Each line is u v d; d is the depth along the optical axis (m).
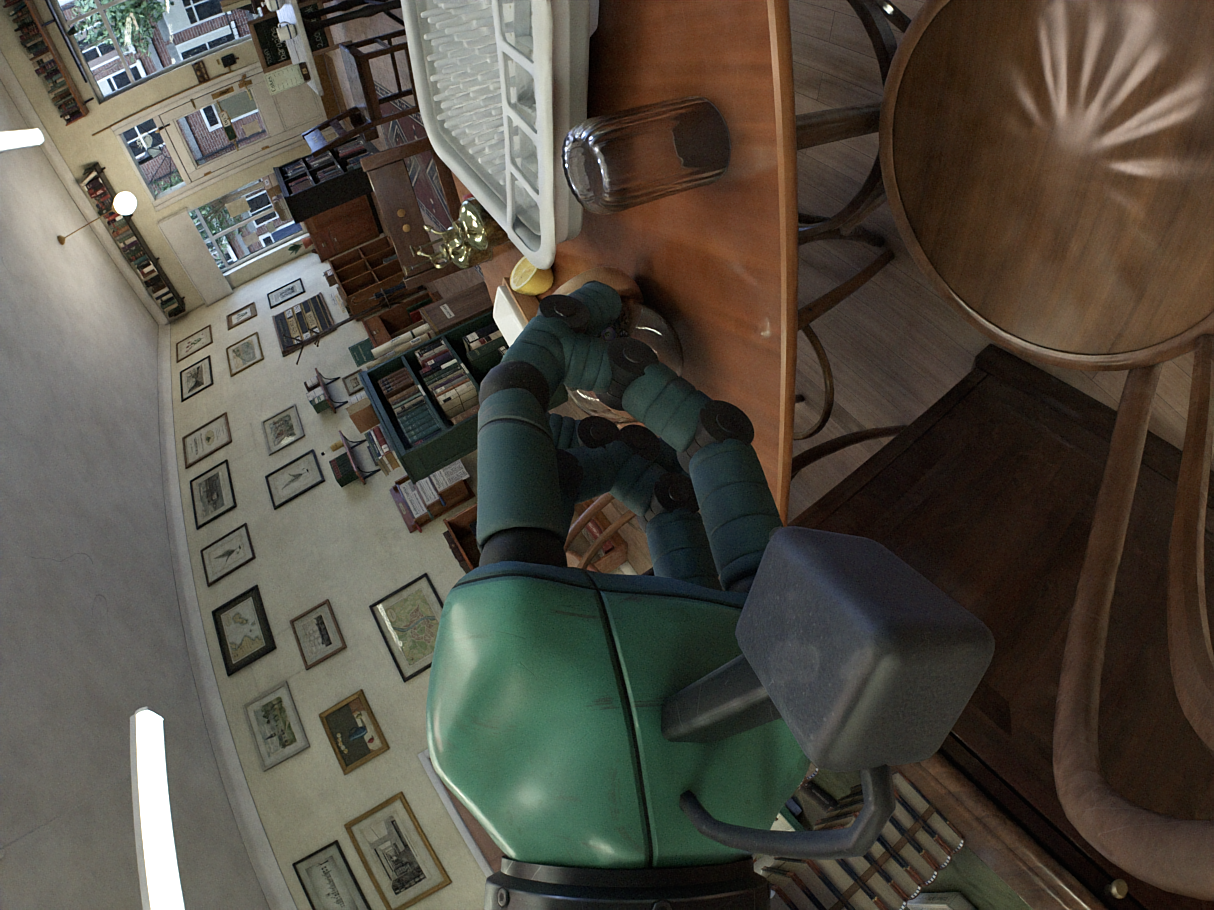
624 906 0.070
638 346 0.158
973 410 0.804
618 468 0.178
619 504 1.944
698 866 0.079
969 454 0.729
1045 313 0.430
